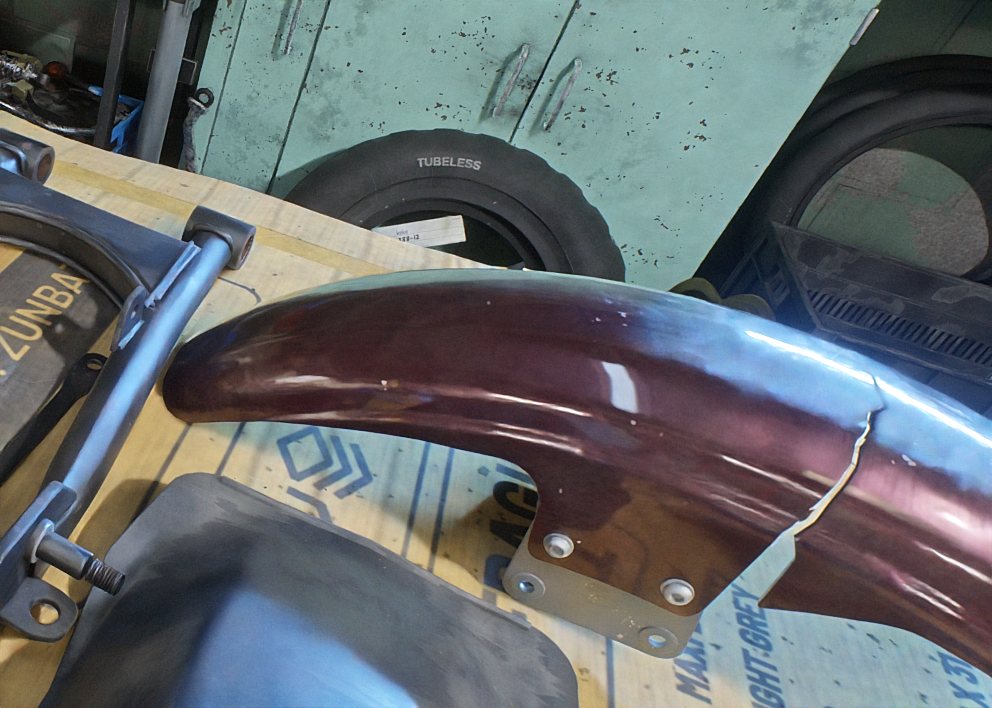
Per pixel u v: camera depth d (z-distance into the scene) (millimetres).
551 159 1532
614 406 370
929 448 341
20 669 366
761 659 429
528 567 419
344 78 1606
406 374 414
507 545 463
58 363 526
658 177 1478
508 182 1457
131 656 335
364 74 1588
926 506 331
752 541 355
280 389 454
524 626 380
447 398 404
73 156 756
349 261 672
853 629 453
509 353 395
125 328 491
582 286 422
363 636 327
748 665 424
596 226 1436
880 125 1636
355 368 430
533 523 403
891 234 1935
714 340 378
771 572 476
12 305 564
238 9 1622
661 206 1498
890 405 354
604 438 372
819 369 366
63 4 2454
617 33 1400
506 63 1486
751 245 1710
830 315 1707
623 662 415
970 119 1596
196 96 1701
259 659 296
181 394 501
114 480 458
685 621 389
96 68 2509
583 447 377
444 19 1491
